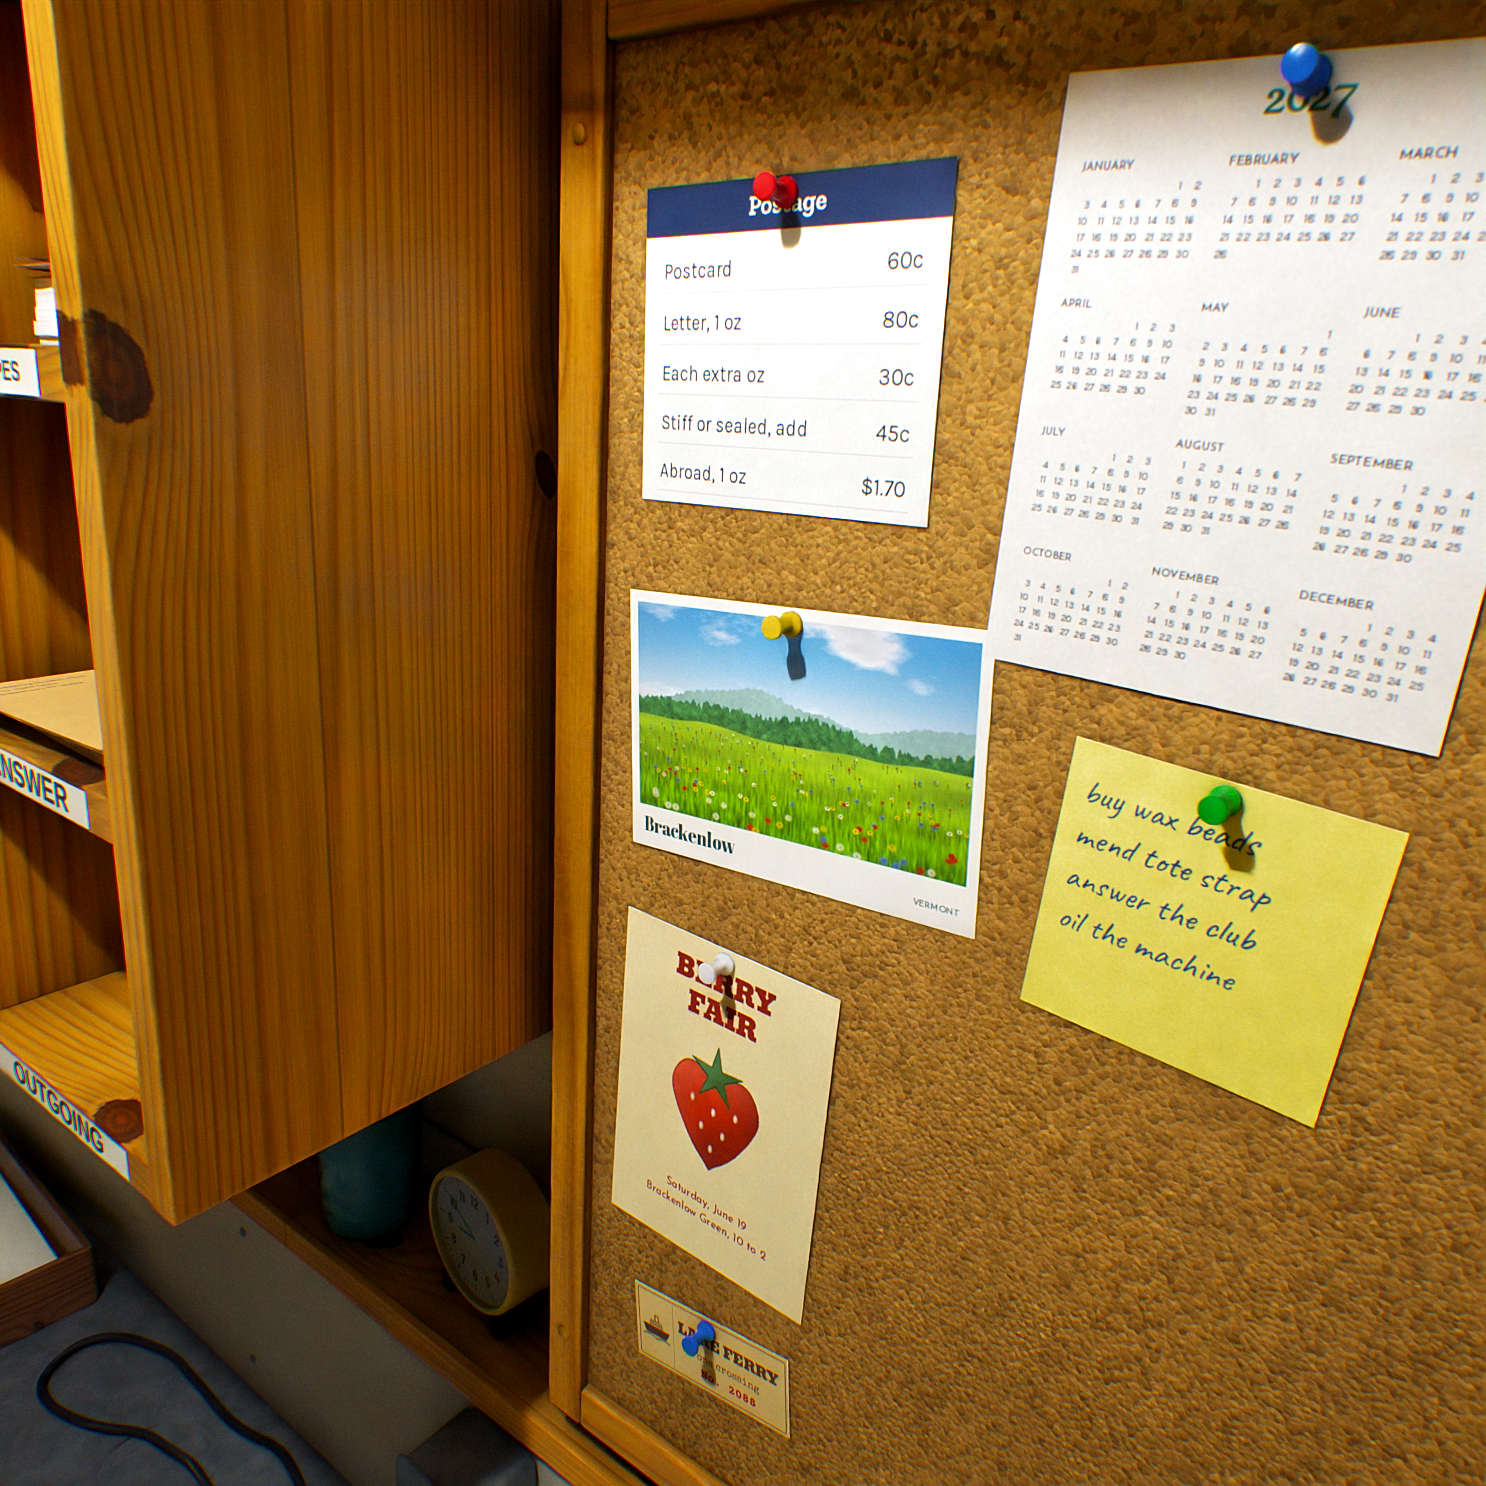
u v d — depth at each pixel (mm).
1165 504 310
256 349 346
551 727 482
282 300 350
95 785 368
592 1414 547
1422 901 292
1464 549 271
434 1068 470
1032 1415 397
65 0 288
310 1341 729
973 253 330
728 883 435
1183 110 289
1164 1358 362
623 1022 486
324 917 411
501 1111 693
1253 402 292
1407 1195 308
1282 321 285
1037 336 322
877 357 354
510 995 497
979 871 368
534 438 441
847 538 374
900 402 352
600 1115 509
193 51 314
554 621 470
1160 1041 341
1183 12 285
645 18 375
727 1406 495
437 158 381
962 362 338
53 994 499
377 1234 694
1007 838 360
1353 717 292
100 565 328
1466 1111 295
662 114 385
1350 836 298
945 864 375
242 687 366
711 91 372
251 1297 771
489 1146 708
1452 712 280
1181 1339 357
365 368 377
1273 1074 323
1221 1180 339
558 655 459
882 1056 406
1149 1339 364
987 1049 379
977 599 350
